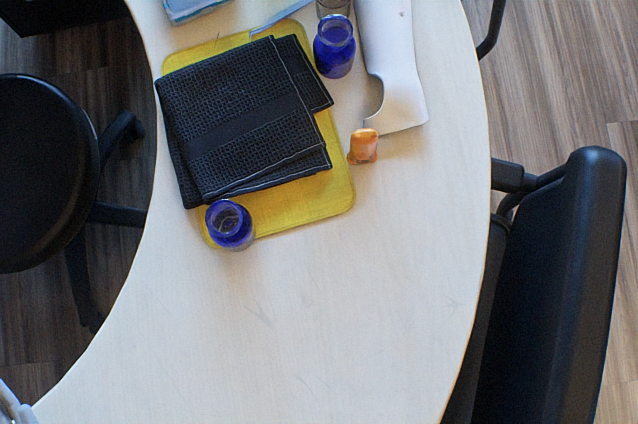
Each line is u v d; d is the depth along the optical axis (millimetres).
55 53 1779
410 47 947
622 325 1630
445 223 934
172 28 988
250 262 935
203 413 908
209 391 912
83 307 1569
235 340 920
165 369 917
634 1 1753
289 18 981
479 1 1763
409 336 914
